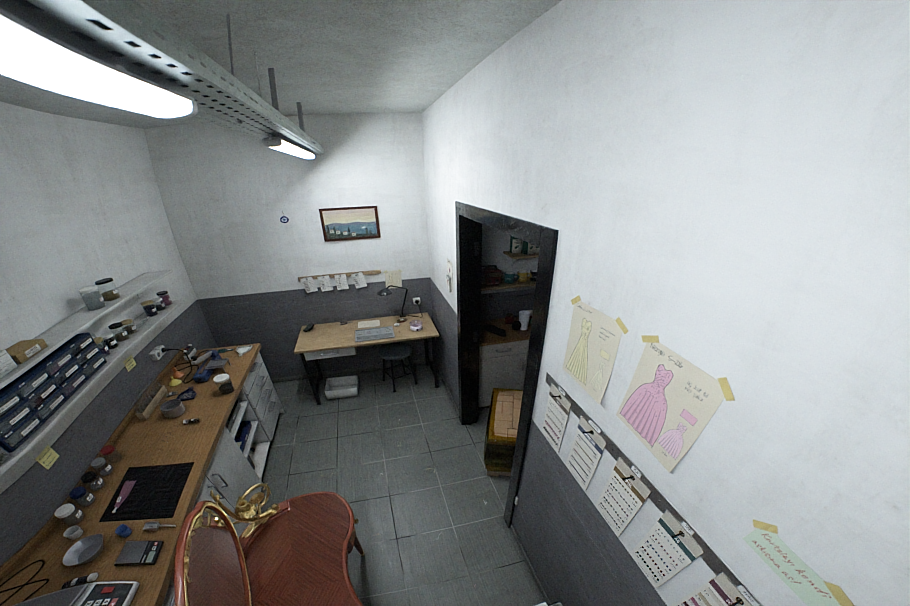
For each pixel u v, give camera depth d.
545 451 1.307
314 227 2.770
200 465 1.419
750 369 0.490
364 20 0.841
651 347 0.704
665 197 0.605
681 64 0.486
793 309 0.414
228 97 0.590
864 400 0.323
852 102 0.281
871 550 0.307
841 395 0.353
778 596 0.407
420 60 1.254
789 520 0.408
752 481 0.484
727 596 0.493
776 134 0.382
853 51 0.268
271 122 0.943
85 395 1.386
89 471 1.203
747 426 0.498
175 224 2.451
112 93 0.307
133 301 1.917
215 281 2.758
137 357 1.875
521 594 1.516
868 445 0.314
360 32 0.931
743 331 0.497
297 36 0.913
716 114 0.461
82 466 1.237
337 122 2.420
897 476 0.285
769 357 0.457
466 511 2.042
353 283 3.104
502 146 1.256
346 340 2.880
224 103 0.629
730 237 0.495
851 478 0.330
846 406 0.345
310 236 2.797
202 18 0.682
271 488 2.170
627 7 0.540
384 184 2.746
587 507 1.032
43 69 0.219
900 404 0.284
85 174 1.501
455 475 2.325
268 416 2.530
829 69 0.290
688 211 0.562
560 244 0.996
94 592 0.772
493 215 1.428
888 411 0.295
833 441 0.359
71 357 1.193
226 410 1.810
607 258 0.803
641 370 0.743
